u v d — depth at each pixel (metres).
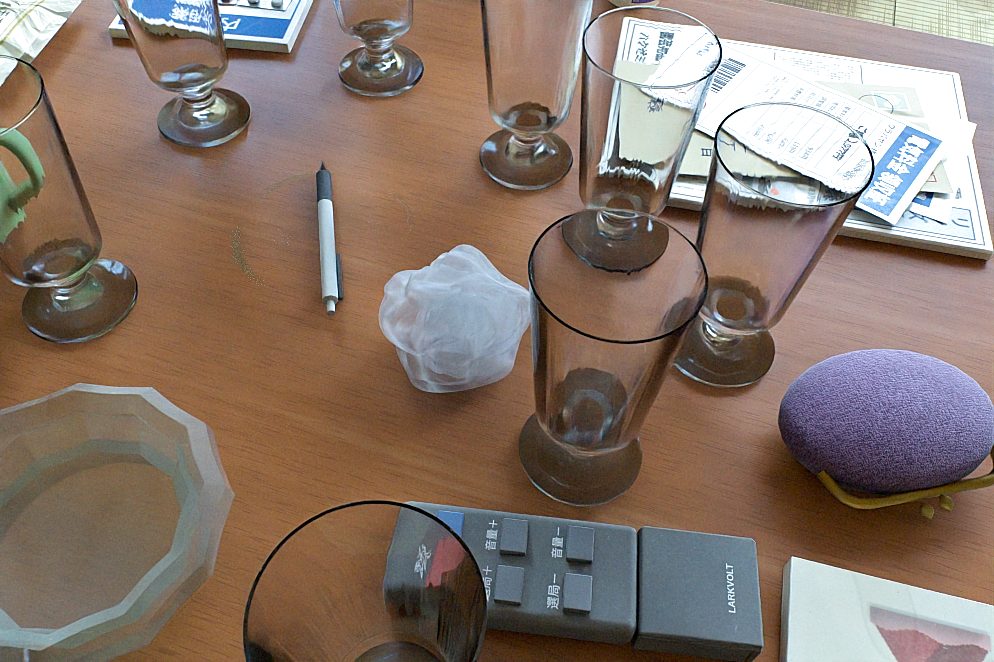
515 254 0.543
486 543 0.397
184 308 0.509
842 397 0.439
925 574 0.417
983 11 1.435
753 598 0.384
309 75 0.653
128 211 0.558
